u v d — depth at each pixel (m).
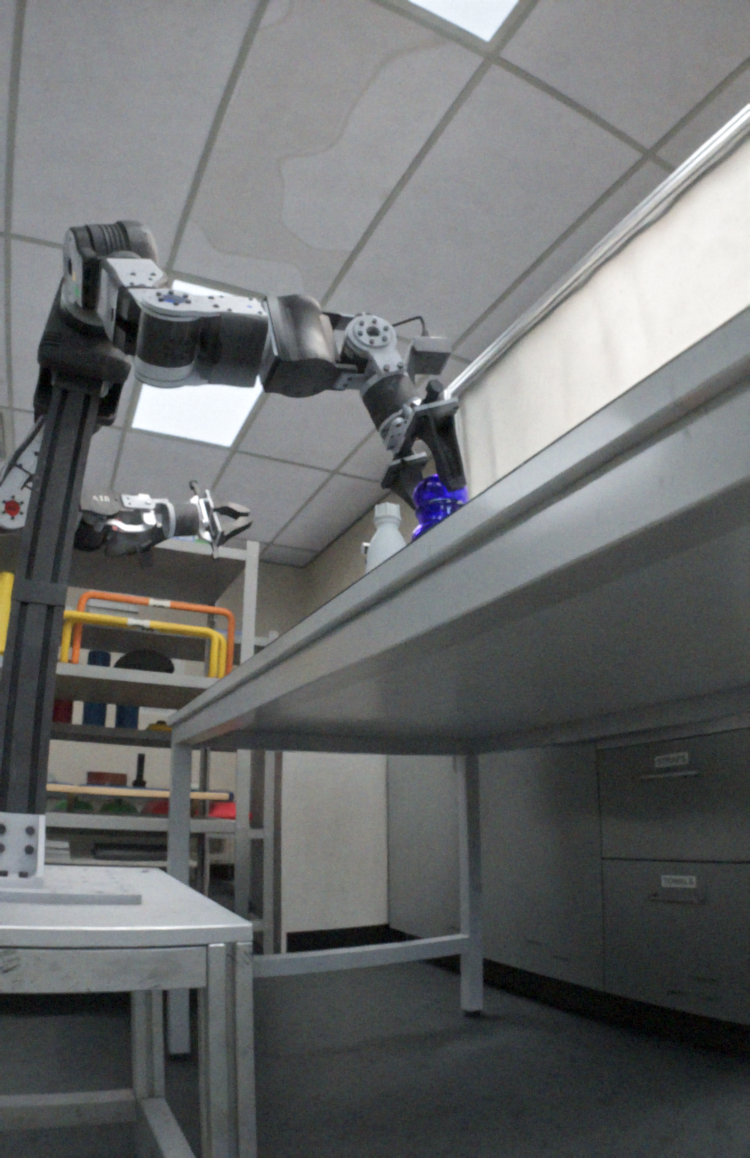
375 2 1.281
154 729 2.323
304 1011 1.544
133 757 4.300
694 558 0.419
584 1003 1.450
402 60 1.447
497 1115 0.943
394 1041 1.329
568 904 1.484
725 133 1.069
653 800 1.315
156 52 1.379
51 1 1.190
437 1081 1.101
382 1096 1.038
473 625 0.421
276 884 2.224
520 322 1.717
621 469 0.287
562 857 1.533
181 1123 0.895
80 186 1.785
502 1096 1.018
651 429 0.268
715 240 1.147
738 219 1.093
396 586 0.474
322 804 2.330
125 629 2.176
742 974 1.033
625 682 0.890
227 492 3.991
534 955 1.554
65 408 0.742
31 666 0.652
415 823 2.181
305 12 1.305
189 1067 1.136
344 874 2.292
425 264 2.218
